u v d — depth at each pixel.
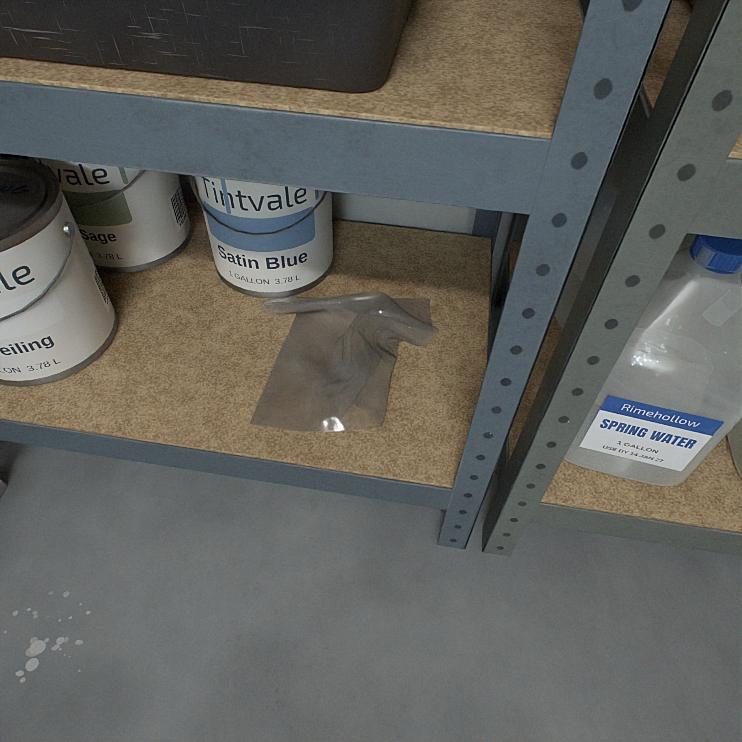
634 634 0.631
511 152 0.304
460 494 0.589
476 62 0.354
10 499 0.712
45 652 0.600
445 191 0.328
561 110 0.283
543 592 0.658
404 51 0.362
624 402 0.510
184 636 0.615
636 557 0.689
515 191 0.321
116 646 0.606
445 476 0.595
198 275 0.789
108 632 0.615
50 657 0.597
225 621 0.626
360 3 0.277
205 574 0.659
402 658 0.607
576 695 0.590
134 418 0.630
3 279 0.546
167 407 0.641
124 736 0.554
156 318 0.732
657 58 0.368
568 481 0.596
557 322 0.752
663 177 0.301
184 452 0.614
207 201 0.678
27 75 0.321
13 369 0.629
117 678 0.586
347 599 0.646
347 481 0.607
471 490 0.580
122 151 0.341
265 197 0.645
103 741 0.551
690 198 0.308
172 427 0.623
